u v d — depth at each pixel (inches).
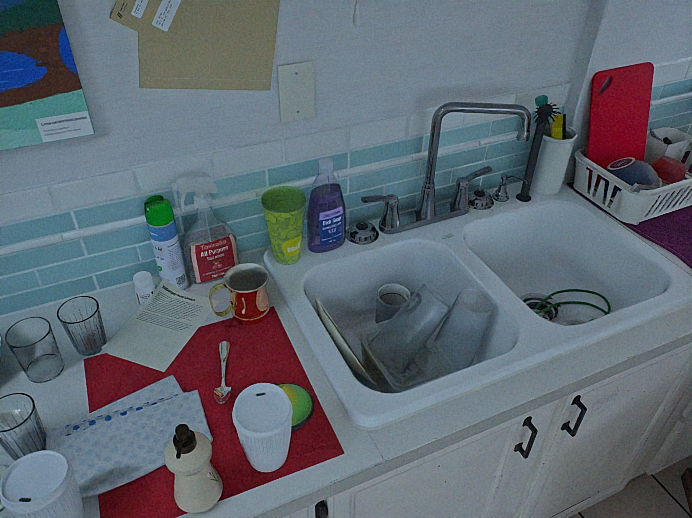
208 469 34.08
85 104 40.57
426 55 51.10
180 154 46.68
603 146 61.81
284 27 44.23
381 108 52.35
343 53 47.59
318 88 48.48
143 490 36.34
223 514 35.27
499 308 49.10
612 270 58.31
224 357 44.62
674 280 51.66
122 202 46.55
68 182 43.78
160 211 45.19
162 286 49.24
